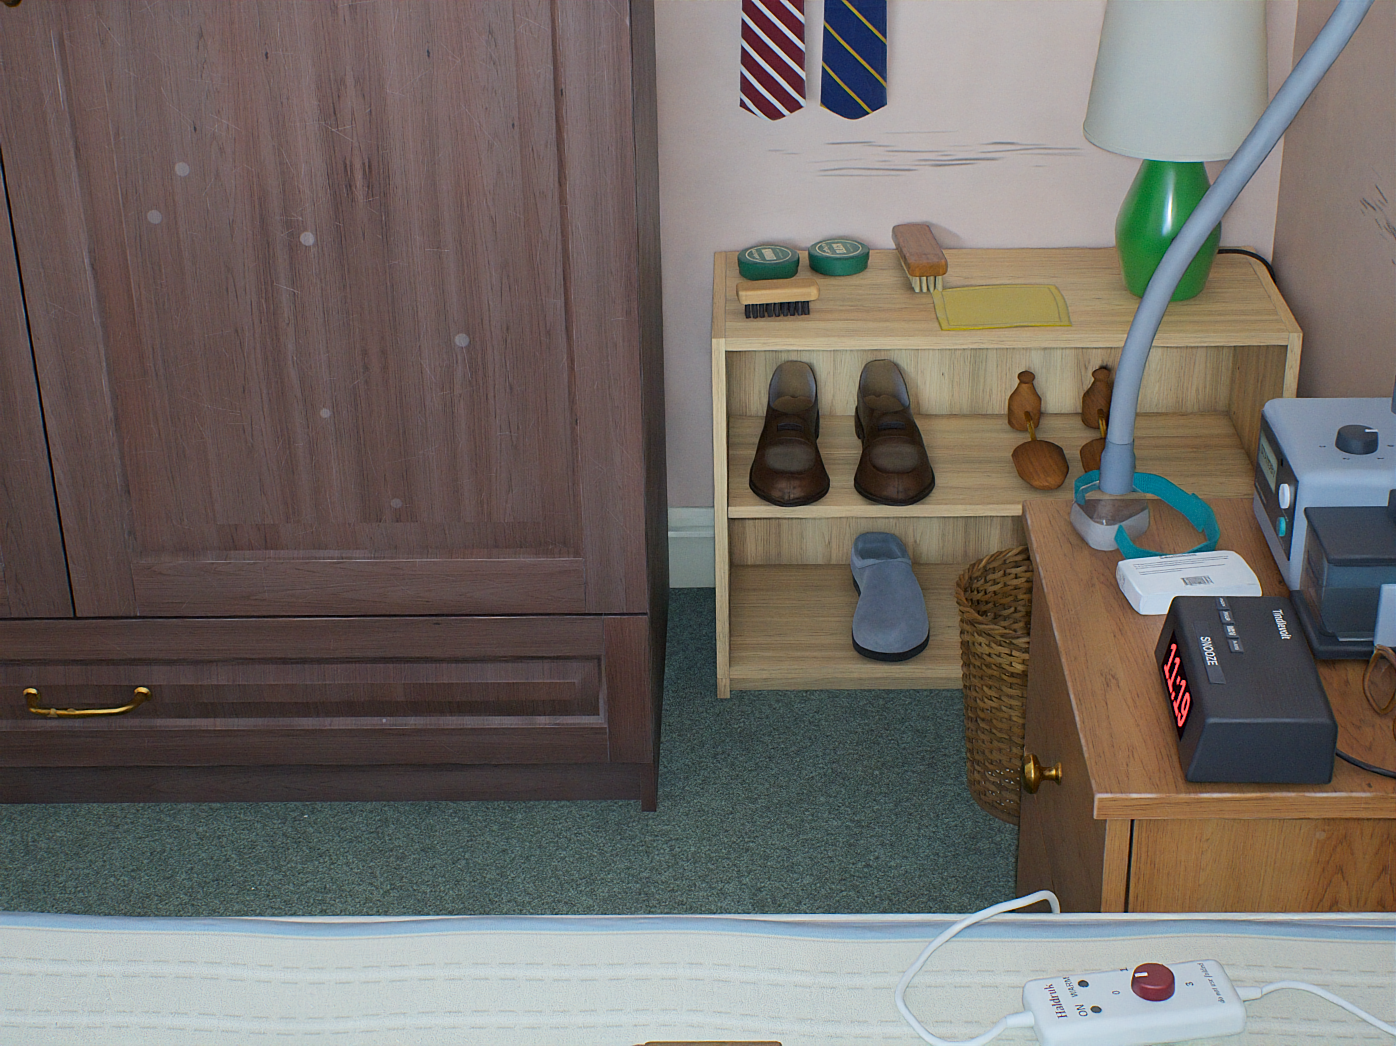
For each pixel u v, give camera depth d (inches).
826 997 59.72
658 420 113.64
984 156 116.44
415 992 60.19
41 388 97.43
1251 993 58.65
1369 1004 59.14
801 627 119.38
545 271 94.90
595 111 91.58
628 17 89.85
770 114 112.30
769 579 124.14
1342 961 60.67
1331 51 68.72
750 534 124.89
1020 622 109.49
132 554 101.05
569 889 102.30
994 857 103.94
